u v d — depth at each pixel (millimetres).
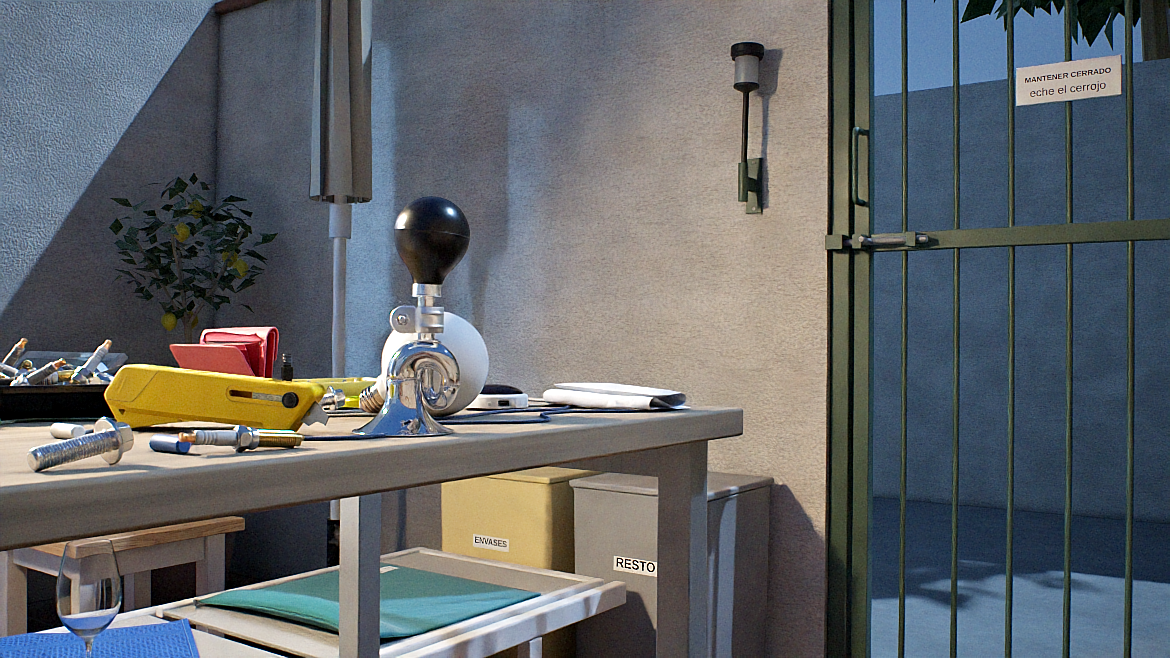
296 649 1568
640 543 2078
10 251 2952
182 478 510
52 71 3054
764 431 2312
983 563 3717
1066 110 1988
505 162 2773
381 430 696
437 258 723
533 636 1796
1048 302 4882
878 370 5368
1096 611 3031
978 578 3474
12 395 763
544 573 2107
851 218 2234
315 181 2621
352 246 3125
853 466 2219
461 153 2867
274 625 1699
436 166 2923
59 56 3072
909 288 5279
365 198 2684
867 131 2213
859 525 2208
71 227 3108
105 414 817
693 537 1027
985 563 3717
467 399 861
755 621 2187
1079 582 3411
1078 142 4813
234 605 1763
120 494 482
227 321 3489
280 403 684
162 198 3371
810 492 2244
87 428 727
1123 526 4490
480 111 2829
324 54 2638
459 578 2040
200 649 1579
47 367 815
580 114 2628
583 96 2624
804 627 2246
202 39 3496
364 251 3093
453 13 2896
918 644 2697
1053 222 4874
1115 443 4698
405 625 1691
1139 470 4636
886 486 5332
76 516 463
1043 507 4877
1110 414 4713
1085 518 4703
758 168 2325
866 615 2196
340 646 1319
